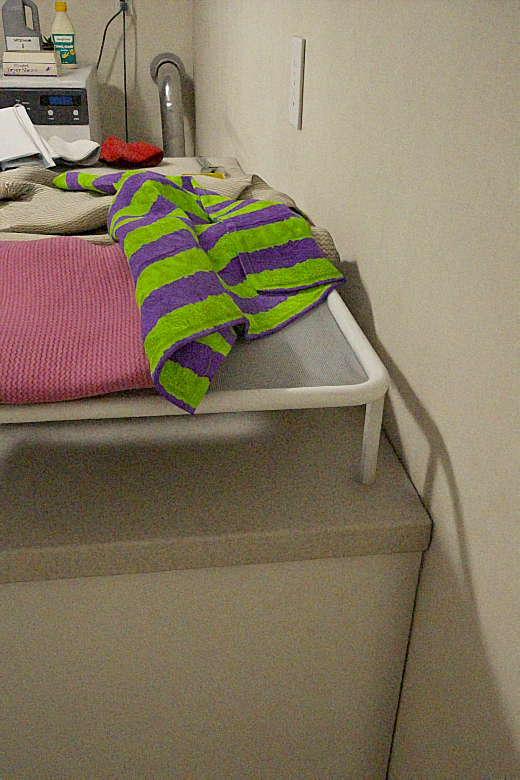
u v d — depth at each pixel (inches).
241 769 28.27
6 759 26.22
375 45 27.14
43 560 21.86
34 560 21.82
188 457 26.03
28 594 22.89
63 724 25.79
